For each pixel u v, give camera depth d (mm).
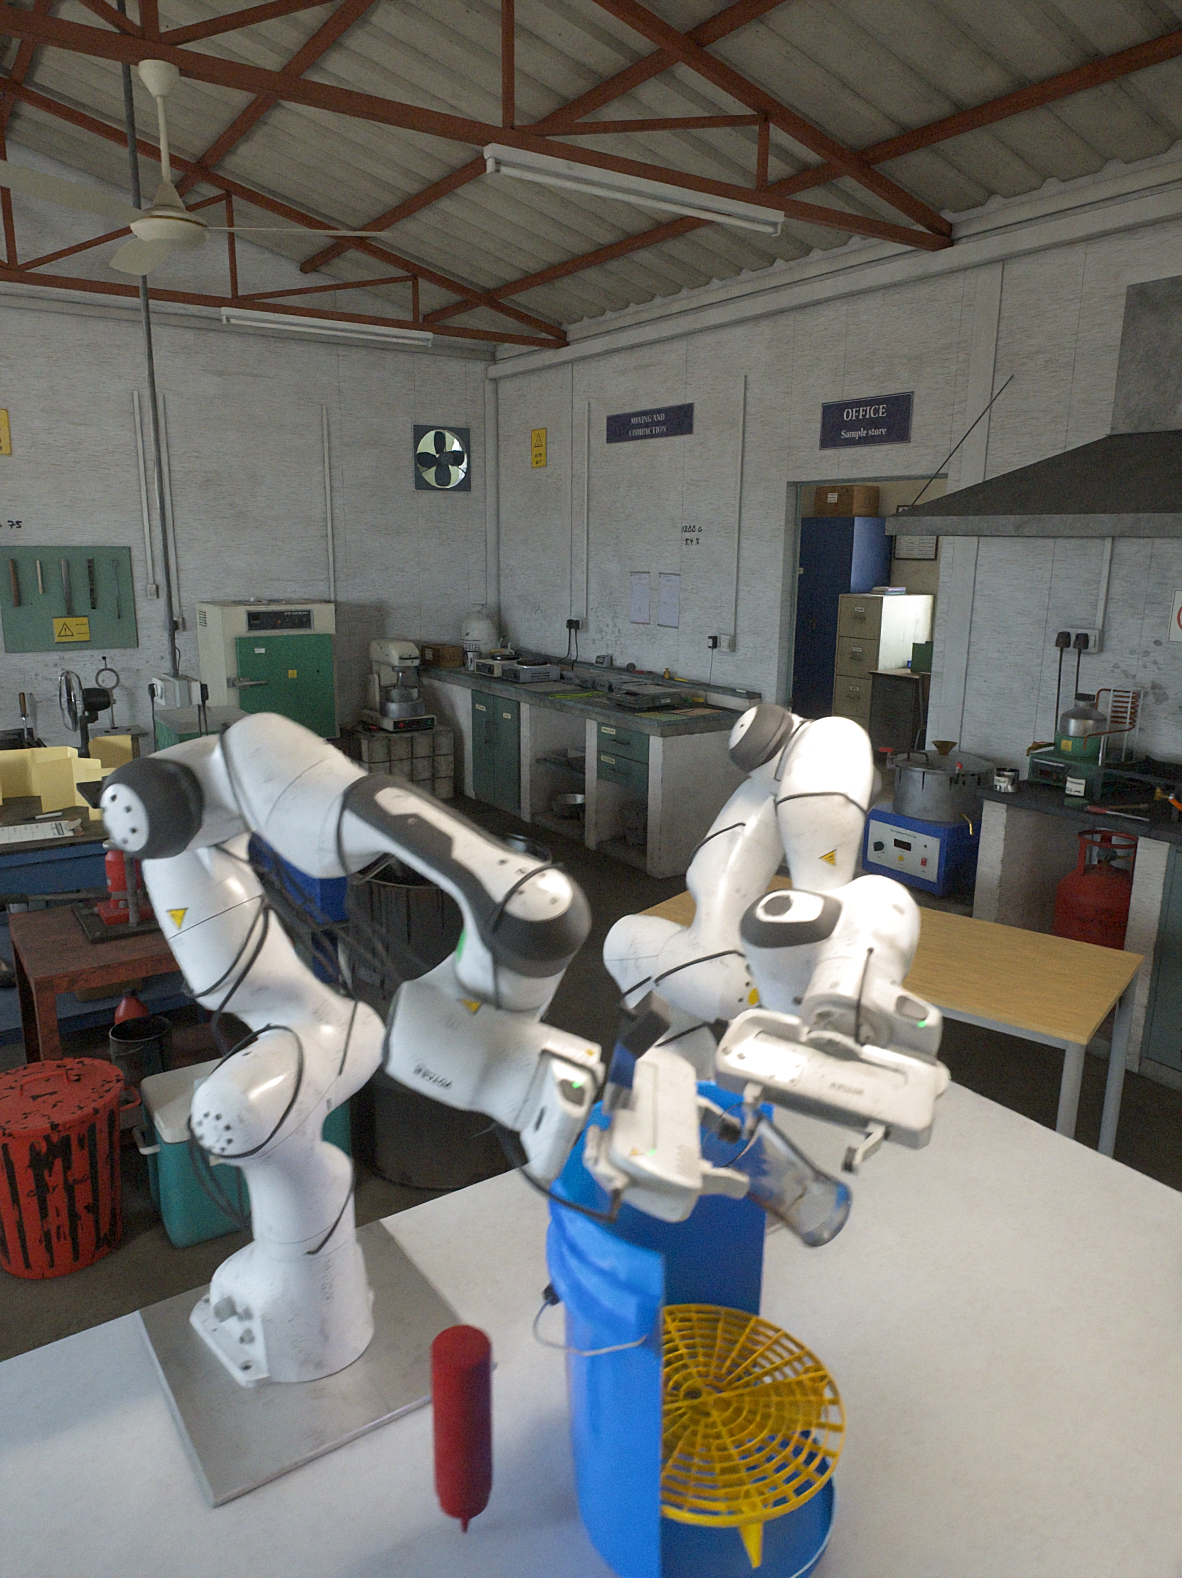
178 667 6874
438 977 929
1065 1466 1094
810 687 9422
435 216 5674
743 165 4531
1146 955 3557
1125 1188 1567
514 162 3388
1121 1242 1446
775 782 1443
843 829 1258
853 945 1059
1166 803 3796
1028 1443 1122
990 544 4541
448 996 895
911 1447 1115
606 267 5858
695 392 5984
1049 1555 998
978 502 3892
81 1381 1191
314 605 6668
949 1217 1496
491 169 3347
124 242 6292
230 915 1124
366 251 6119
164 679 3932
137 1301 2513
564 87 4183
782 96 3979
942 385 4644
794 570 5614
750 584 5798
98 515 6499
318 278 6938
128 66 3491
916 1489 1066
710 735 5670
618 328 6471
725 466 5851
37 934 3107
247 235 6565
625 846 6056
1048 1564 989
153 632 6805
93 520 6490
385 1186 2967
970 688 4709
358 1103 3076
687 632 6293
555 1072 858
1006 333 4363
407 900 2765
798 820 1271
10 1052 3710
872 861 4543
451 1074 863
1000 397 4420
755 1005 1395
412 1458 1096
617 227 5389
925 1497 1057
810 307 5213
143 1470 1079
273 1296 1174
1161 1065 3563
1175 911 3454
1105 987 2560
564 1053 881
